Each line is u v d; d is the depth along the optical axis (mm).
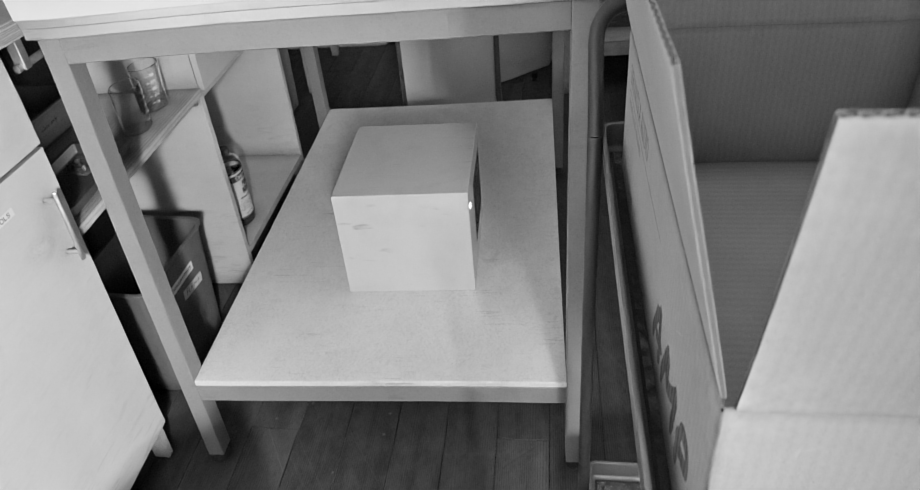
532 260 1535
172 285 1574
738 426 332
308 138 2621
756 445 337
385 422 1525
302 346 1397
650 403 527
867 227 234
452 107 2172
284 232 1722
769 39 686
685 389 415
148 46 966
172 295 1278
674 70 243
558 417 1487
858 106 711
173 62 1604
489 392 1287
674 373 451
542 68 2901
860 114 206
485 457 1427
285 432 1534
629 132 710
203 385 1360
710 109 736
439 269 1453
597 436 1440
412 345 1366
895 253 241
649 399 530
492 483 1379
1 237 1021
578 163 999
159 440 1481
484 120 2082
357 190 1388
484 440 1460
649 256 563
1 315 1022
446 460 1432
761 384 307
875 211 229
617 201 739
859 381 298
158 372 1630
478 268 1532
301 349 1391
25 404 1068
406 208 1375
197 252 1674
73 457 1175
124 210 1134
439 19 902
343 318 1450
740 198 712
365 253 1450
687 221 317
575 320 1166
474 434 1475
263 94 2191
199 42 955
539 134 1979
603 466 1156
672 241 456
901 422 317
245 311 1501
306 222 1747
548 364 1290
